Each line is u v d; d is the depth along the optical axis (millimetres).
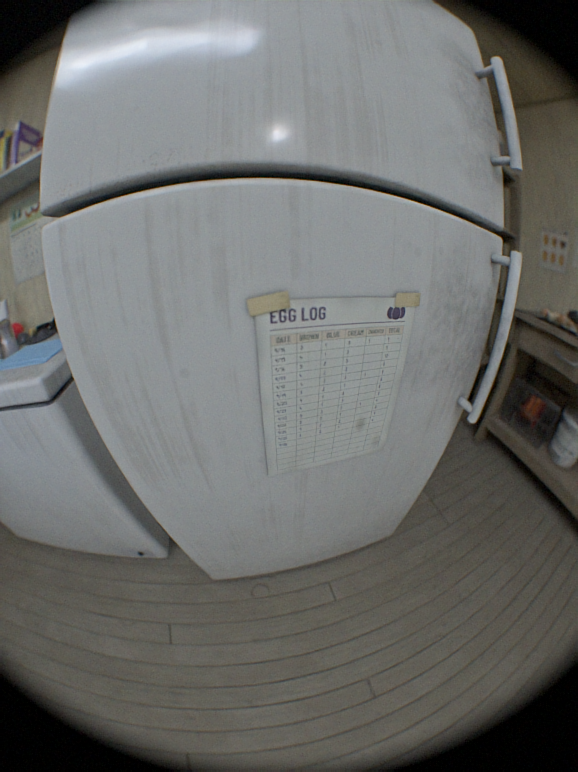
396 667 298
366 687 255
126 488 566
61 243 161
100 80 72
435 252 268
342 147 185
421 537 757
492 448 1118
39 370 324
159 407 280
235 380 288
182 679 272
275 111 152
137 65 77
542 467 684
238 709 202
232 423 316
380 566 680
